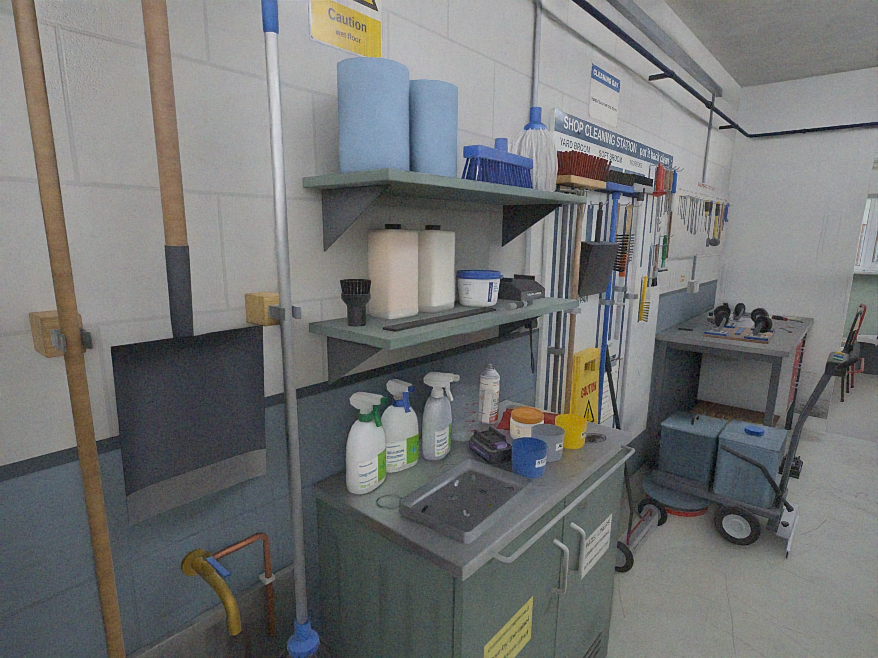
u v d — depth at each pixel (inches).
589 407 89.34
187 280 33.30
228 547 40.29
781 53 124.94
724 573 89.35
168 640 38.40
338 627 49.32
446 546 38.63
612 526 61.77
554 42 69.70
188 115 35.05
